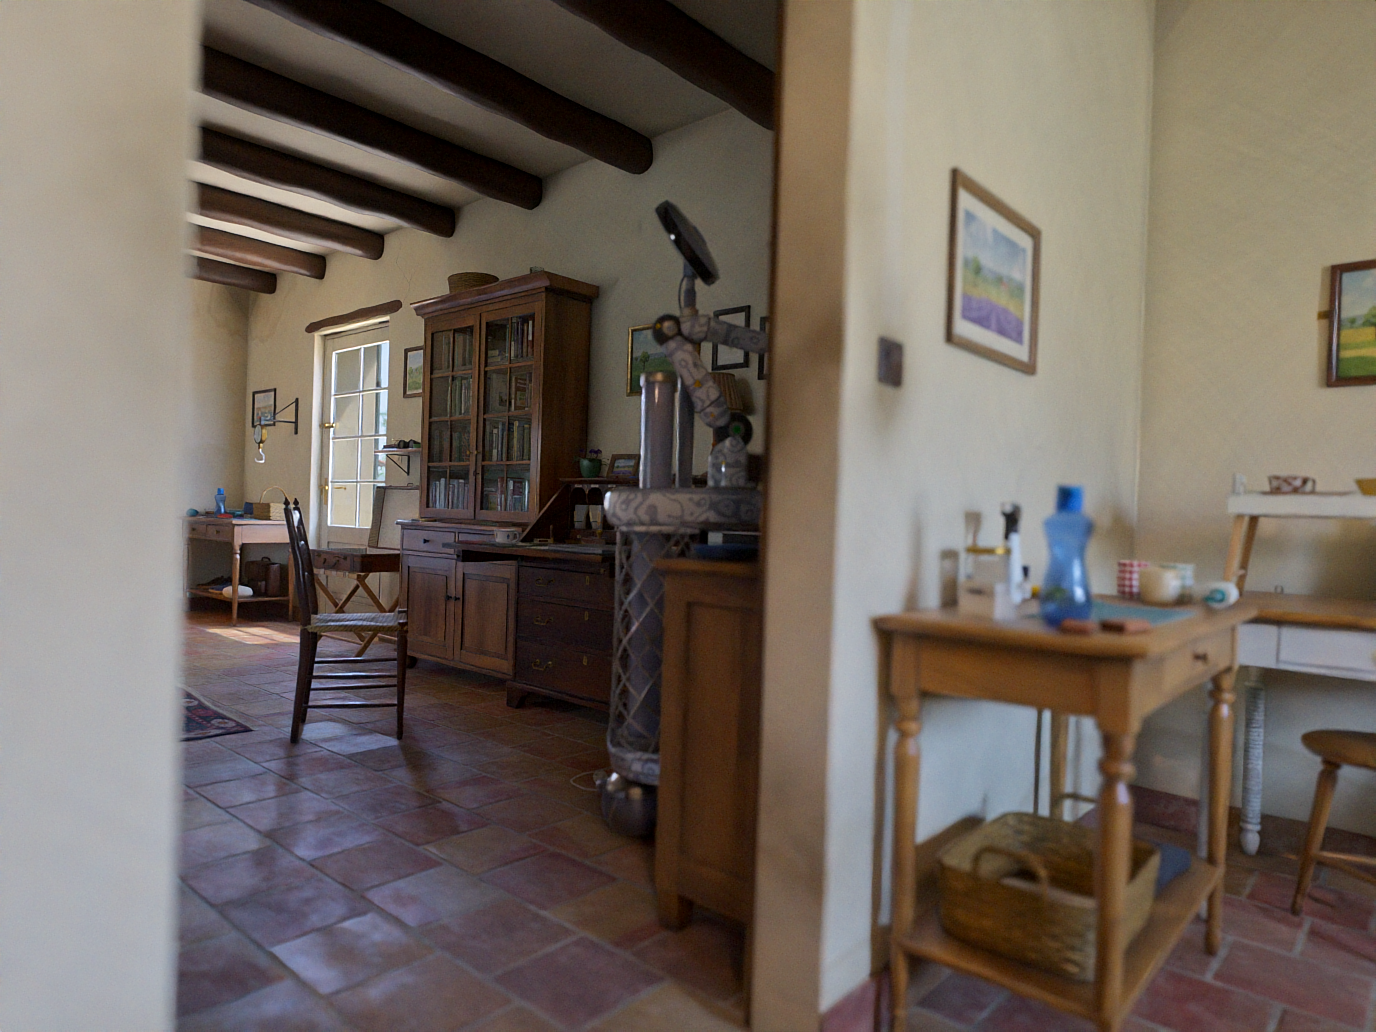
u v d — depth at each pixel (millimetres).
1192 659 1558
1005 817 1772
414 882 2116
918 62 1580
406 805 2651
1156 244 2716
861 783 1504
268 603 6904
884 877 1576
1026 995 1350
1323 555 2424
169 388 677
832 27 1449
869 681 1514
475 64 3424
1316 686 2430
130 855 667
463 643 4454
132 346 657
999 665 1383
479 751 3258
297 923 1893
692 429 2615
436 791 2788
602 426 4380
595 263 4433
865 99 1445
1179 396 2667
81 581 637
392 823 2498
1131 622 1334
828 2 1455
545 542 4027
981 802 1899
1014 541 1744
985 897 1452
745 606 1779
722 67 3274
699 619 1871
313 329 6464
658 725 2401
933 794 1718
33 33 606
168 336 675
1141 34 2641
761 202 3739
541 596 3881
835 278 1438
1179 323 2670
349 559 4951
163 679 680
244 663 4837
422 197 5094
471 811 2622
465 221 5201
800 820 1468
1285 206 2495
